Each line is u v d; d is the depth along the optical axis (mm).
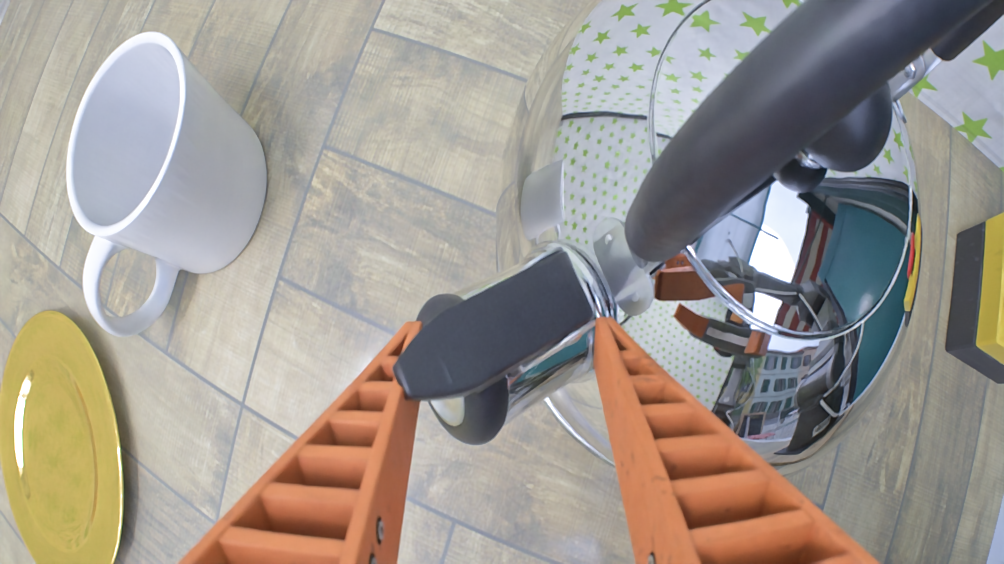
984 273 239
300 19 296
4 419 250
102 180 216
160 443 264
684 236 98
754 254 142
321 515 78
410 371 108
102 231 184
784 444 164
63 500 250
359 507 76
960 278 264
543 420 266
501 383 140
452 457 264
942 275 274
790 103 64
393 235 278
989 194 282
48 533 243
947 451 260
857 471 261
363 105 287
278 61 292
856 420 175
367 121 286
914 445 261
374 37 293
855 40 55
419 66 290
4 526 252
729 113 71
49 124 292
